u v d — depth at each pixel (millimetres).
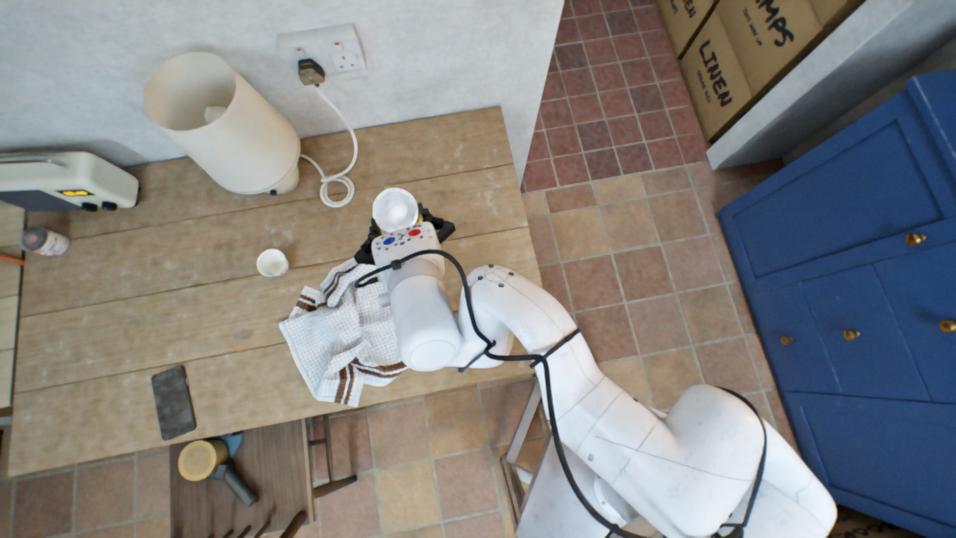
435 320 447
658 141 1890
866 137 1096
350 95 941
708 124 1846
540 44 900
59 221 985
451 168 1024
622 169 1856
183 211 993
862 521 1376
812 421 1456
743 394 1623
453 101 1033
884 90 1401
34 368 902
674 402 1614
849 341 1247
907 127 990
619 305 1705
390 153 1033
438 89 978
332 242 976
